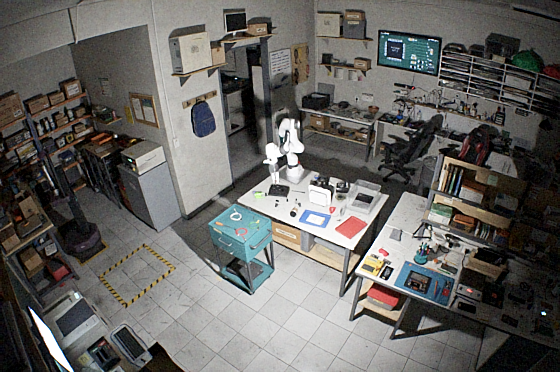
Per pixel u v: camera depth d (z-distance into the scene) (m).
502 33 3.372
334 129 5.833
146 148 3.583
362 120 5.007
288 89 5.220
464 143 4.112
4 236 2.376
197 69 3.255
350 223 2.741
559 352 1.937
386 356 2.369
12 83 3.630
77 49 4.129
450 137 4.391
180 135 3.643
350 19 4.564
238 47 3.923
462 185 1.938
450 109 4.389
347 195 3.115
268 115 5.050
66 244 3.377
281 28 4.526
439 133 4.505
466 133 4.513
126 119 3.991
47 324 1.696
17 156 4.086
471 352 2.235
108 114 3.987
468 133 4.064
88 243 3.444
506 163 3.903
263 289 3.132
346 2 4.644
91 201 4.662
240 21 3.632
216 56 3.404
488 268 2.095
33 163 4.391
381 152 4.692
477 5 3.398
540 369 1.871
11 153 3.972
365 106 5.487
